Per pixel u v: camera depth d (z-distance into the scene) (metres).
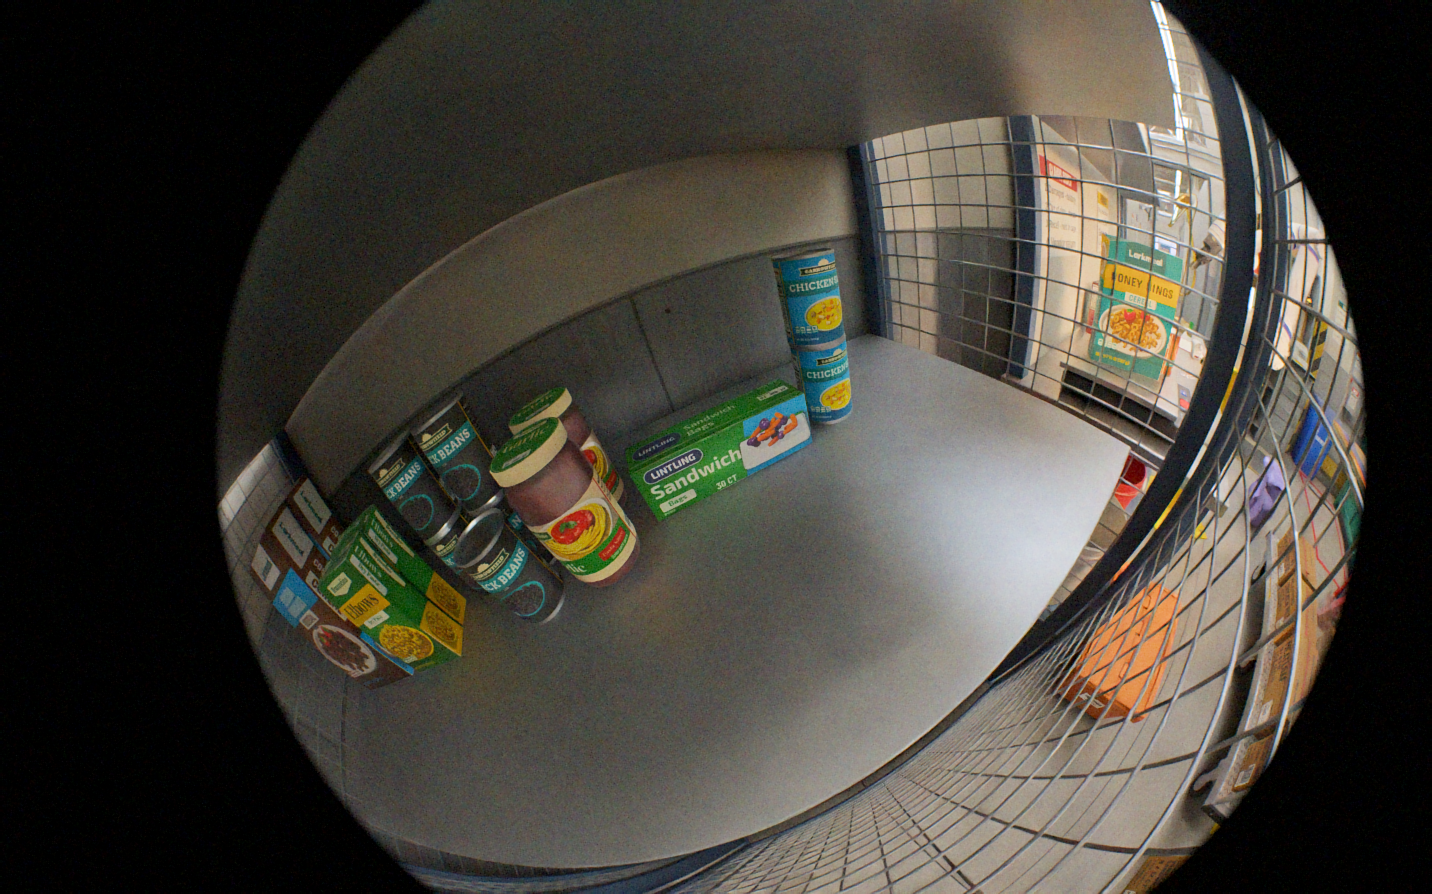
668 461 0.329
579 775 0.134
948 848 0.098
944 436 0.388
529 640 0.238
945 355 0.913
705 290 0.505
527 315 0.371
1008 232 0.824
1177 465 0.228
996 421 0.391
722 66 0.133
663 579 0.293
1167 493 0.249
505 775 0.111
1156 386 0.412
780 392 0.389
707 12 0.065
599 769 0.142
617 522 0.283
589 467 0.267
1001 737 0.643
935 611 0.224
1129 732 0.405
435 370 0.309
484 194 0.171
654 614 0.262
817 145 0.429
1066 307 0.701
